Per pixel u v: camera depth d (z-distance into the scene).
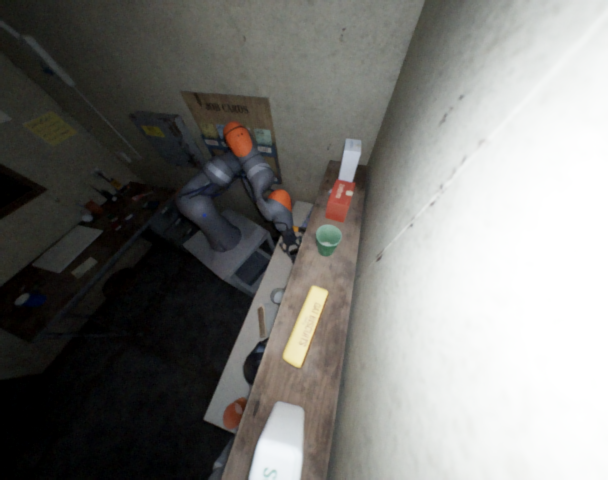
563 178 0.079
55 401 1.273
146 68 0.769
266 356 0.378
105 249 1.183
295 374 0.360
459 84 0.188
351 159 0.567
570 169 0.077
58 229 1.233
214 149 1.095
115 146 1.344
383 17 0.478
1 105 0.909
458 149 0.166
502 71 0.130
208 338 1.522
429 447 0.117
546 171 0.087
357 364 0.313
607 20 0.074
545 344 0.072
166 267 1.906
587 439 0.056
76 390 1.311
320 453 0.297
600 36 0.076
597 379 0.057
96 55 0.772
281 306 0.438
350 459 0.238
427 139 0.241
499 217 0.108
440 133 0.208
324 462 0.291
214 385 1.339
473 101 0.158
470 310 0.113
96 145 1.324
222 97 0.795
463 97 0.175
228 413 0.601
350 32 0.520
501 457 0.077
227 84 0.745
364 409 0.236
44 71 0.842
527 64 0.110
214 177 0.754
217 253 1.077
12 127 0.958
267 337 0.783
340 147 0.867
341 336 0.400
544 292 0.077
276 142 0.940
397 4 0.452
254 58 0.641
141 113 0.965
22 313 0.945
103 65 0.805
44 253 1.150
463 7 0.217
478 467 0.085
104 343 1.493
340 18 0.501
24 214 1.072
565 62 0.088
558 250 0.075
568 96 0.084
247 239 1.134
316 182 1.120
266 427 0.240
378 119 0.711
